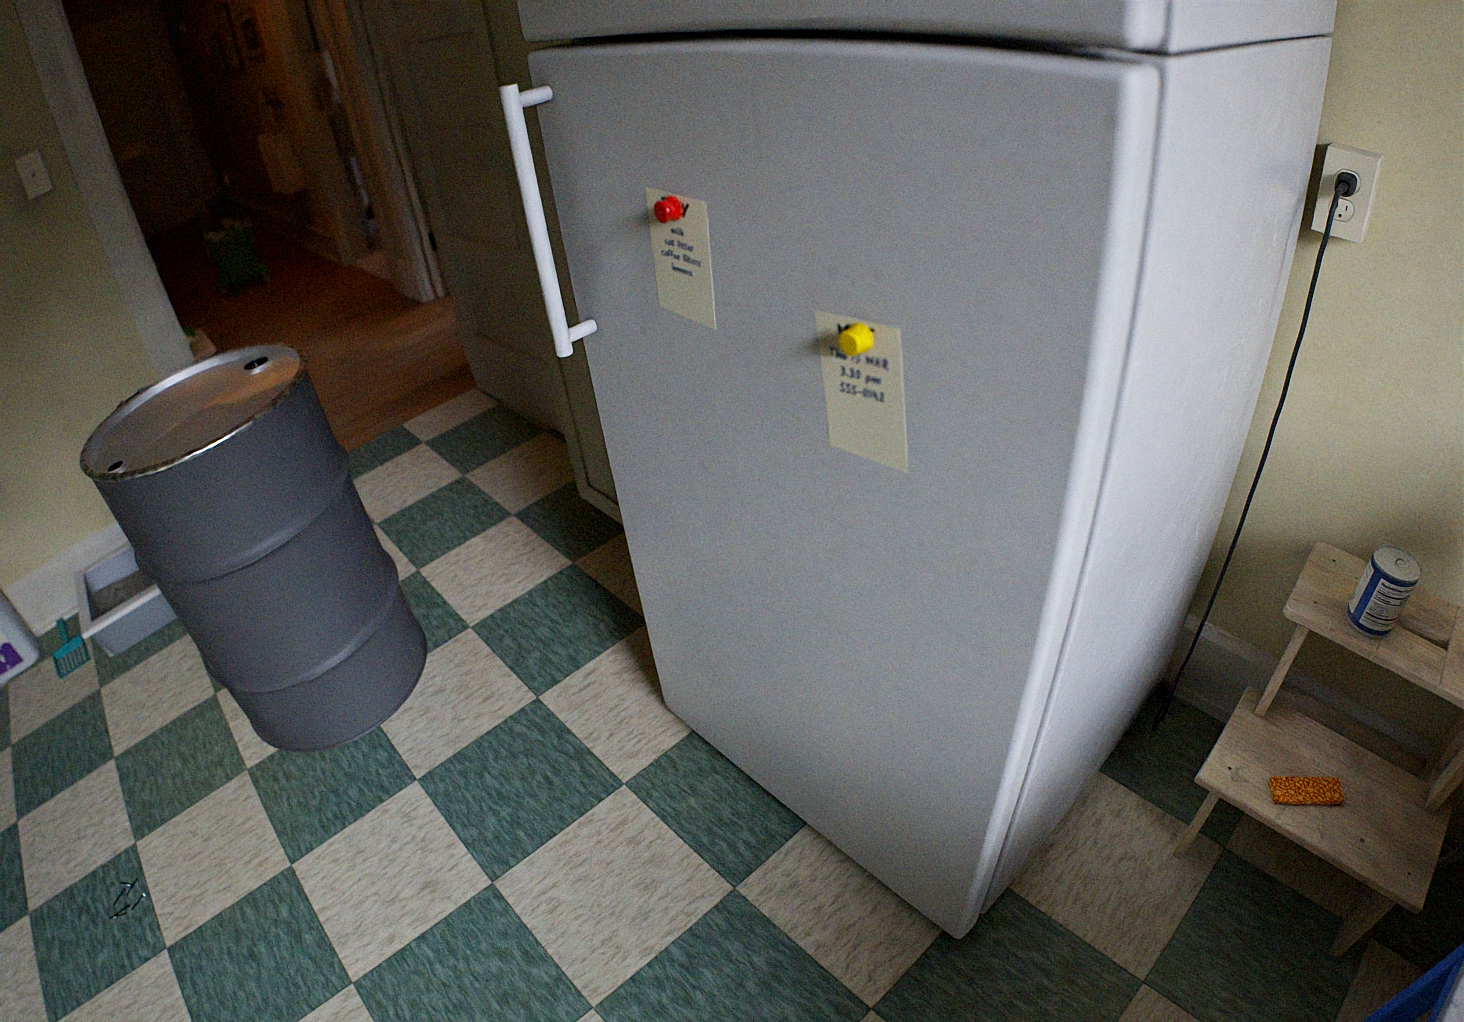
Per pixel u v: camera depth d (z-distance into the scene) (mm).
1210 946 1065
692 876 1303
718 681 1286
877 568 828
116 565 2083
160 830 1433
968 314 584
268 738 1590
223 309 4153
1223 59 483
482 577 1981
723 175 703
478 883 1321
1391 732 1113
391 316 3545
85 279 1765
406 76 2050
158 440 1243
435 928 1255
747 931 1215
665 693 1505
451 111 1992
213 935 1244
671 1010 1121
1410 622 940
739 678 1220
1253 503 1180
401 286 3751
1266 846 1175
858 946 1172
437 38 1841
